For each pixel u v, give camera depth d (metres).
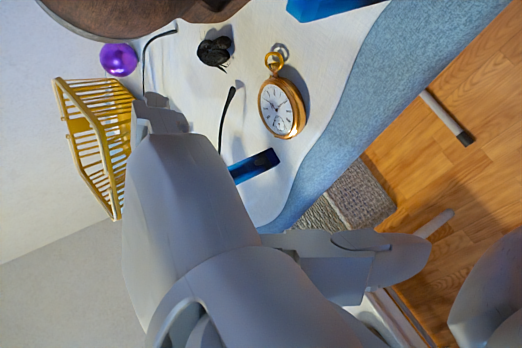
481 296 0.528
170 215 0.151
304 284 0.130
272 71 0.321
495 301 0.512
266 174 0.397
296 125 0.316
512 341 0.410
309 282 0.134
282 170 0.372
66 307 1.347
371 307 1.073
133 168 0.181
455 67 1.154
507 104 1.089
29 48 0.735
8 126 0.861
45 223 1.289
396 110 0.266
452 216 1.328
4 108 0.816
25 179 1.043
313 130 0.319
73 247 1.438
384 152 1.455
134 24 0.300
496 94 1.100
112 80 0.587
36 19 0.697
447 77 1.181
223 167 0.177
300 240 0.183
